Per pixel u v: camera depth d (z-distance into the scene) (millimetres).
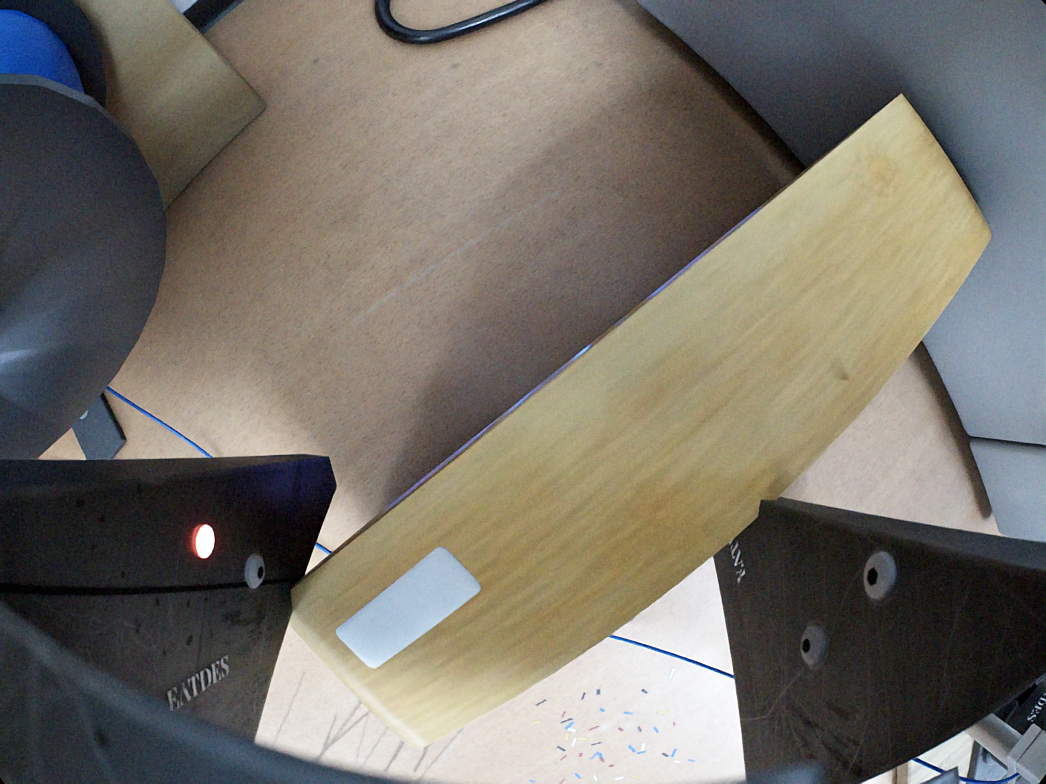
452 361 173
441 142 173
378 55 173
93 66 80
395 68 173
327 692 175
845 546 57
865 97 108
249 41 174
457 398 173
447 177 173
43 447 102
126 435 176
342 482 174
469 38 173
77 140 52
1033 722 113
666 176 172
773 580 76
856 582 53
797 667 62
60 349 86
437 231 173
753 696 72
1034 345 98
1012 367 113
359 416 174
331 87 174
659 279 172
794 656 63
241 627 67
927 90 84
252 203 174
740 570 90
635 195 172
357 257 174
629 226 172
